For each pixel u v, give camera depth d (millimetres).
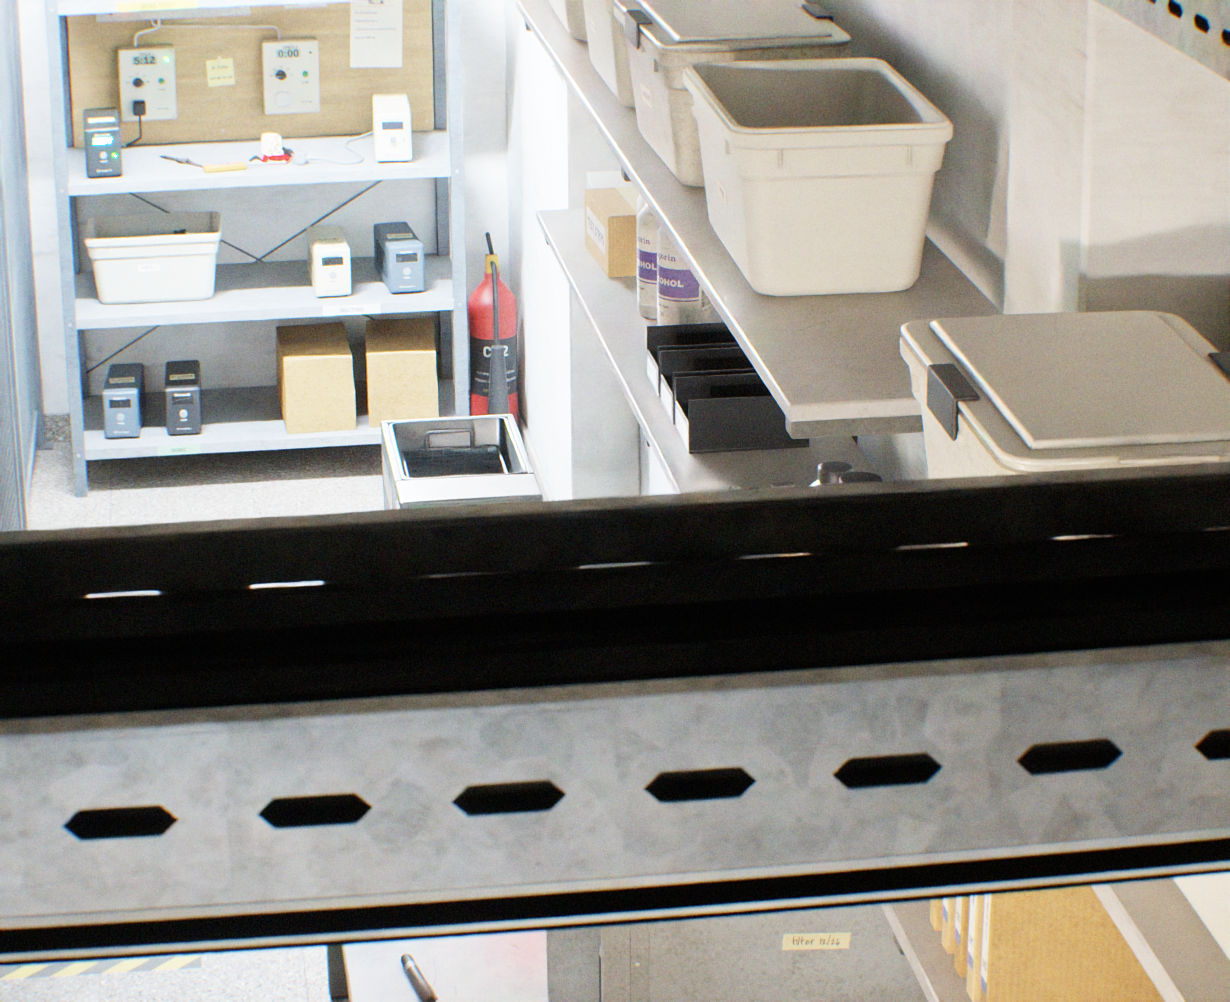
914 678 771
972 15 3522
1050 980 2532
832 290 3304
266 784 754
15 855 751
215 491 8354
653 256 4548
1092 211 2634
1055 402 2293
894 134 3218
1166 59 2596
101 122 8096
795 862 784
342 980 5609
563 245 5005
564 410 6462
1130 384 2336
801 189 3242
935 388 2373
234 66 8428
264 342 8780
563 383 6452
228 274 8557
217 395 8729
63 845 752
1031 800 789
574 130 6150
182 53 8393
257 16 8390
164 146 8436
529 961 3903
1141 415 2262
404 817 763
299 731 751
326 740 753
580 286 4764
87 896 758
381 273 8446
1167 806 796
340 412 8389
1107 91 2598
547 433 8093
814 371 3047
